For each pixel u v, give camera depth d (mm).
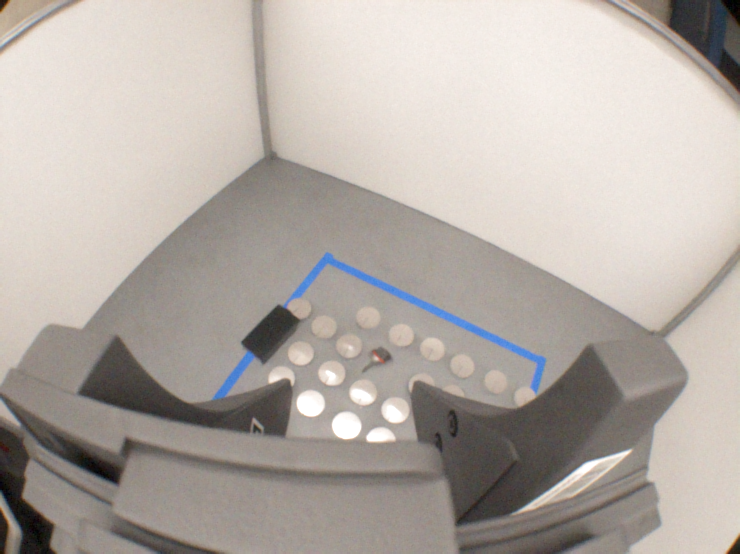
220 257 733
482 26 453
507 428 58
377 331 652
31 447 368
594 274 698
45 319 461
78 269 525
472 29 467
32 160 319
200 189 800
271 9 595
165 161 647
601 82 404
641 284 624
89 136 425
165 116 579
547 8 359
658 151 413
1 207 283
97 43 319
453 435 86
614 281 672
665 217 485
